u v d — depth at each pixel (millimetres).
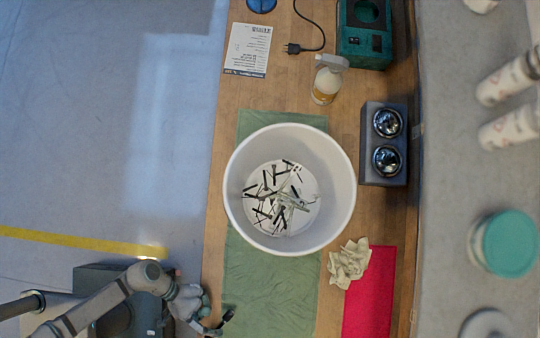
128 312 1651
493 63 575
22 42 2202
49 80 2161
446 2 591
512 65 461
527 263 466
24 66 2176
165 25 2210
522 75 444
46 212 2042
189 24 2211
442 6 590
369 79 1219
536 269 525
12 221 2032
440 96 565
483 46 580
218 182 1167
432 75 570
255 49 1231
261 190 1151
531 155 552
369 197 1162
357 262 1068
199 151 2096
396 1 1265
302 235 1063
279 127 821
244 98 1207
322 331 1102
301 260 1133
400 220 1152
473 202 541
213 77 2160
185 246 2021
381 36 1128
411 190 1128
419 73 1158
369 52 1122
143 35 2201
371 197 1162
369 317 1106
